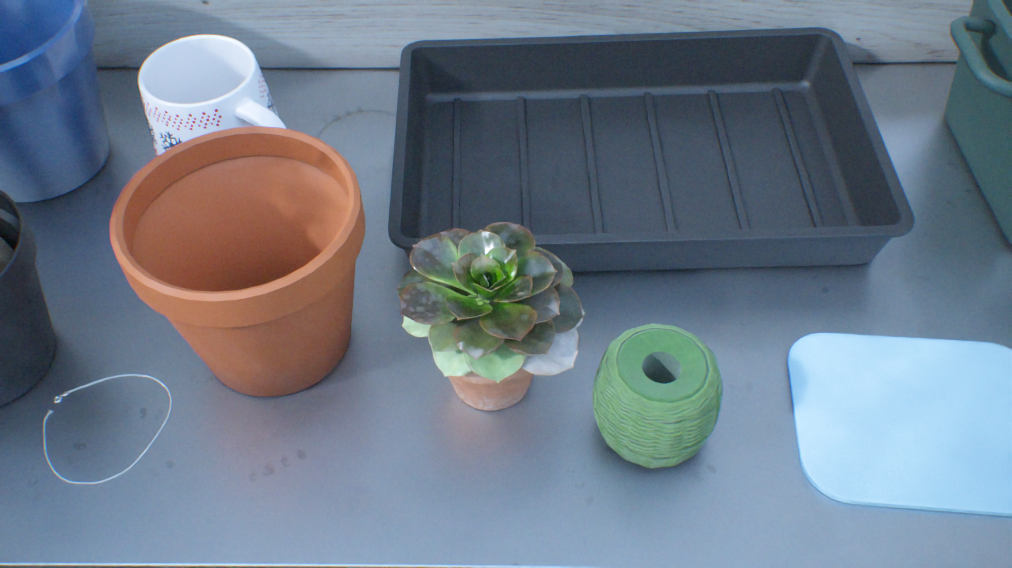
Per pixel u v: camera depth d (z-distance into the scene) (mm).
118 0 848
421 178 792
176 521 607
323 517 606
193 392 669
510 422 646
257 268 705
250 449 638
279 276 713
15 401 668
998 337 682
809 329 691
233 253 688
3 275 589
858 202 752
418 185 783
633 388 578
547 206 772
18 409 664
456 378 620
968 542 586
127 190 602
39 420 658
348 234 576
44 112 724
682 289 717
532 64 844
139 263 597
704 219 759
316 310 595
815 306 704
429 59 840
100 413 660
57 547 598
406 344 691
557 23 853
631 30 857
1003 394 647
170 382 675
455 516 604
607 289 719
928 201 769
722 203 769
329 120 851
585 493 612
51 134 743
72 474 630
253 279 709
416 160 788
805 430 632
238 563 588
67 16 776
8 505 617
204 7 851
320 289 573
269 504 612
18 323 625
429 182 794
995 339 681
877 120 832
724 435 636
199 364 684
